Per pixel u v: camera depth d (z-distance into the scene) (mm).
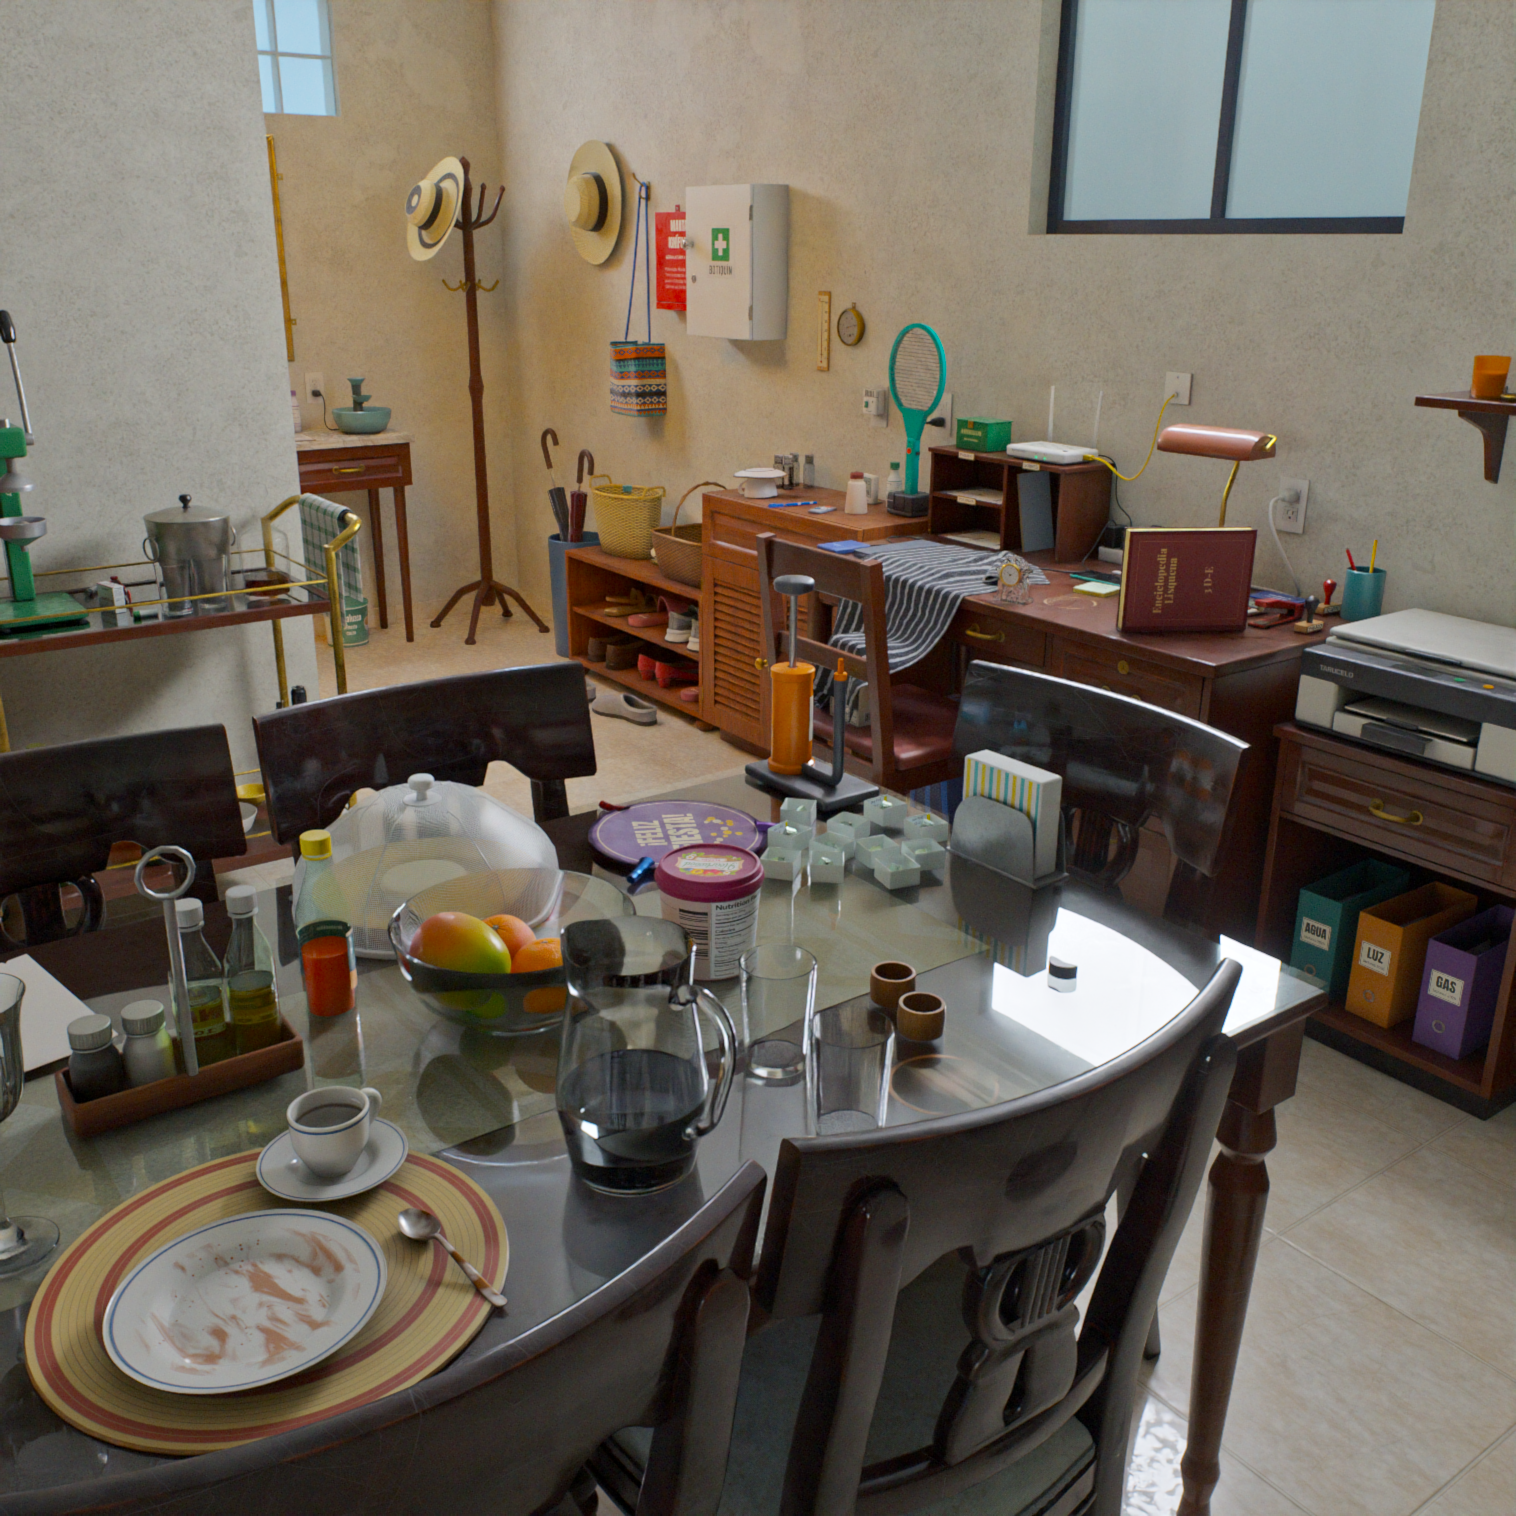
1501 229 2684
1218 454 2995
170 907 1228
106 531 3271
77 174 3050
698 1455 937
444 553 5988
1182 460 3351
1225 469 3262
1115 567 3426
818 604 3582
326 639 5696
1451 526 2866
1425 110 2755
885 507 4070
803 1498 1102
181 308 3239
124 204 3117
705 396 4842
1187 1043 1107
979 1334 1099
